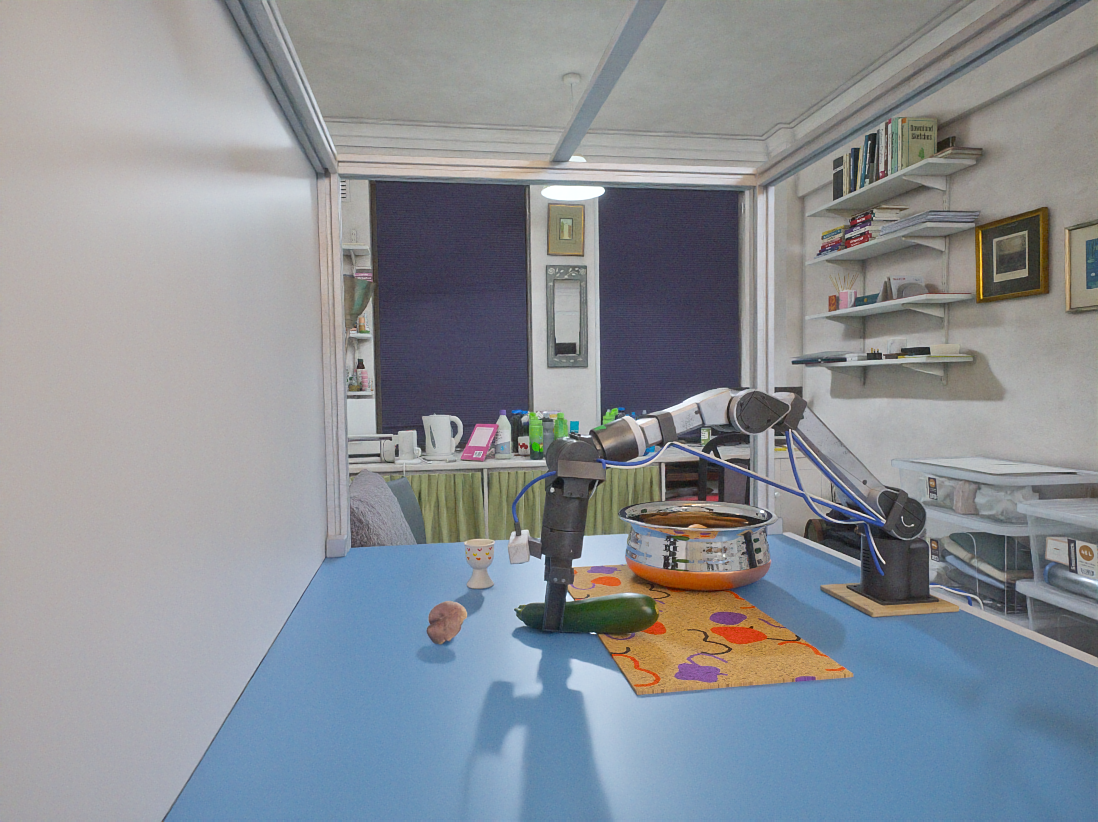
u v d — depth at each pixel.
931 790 0.571
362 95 3.576
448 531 3.605
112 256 0.480
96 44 0.467
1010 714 0.698
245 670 0.788
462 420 4.232
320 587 1.171
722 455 3.813
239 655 0.765
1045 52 2.530
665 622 0.961
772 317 1.536
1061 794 0.565
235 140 0.797
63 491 0.410
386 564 1.314
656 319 4.400
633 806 0.554
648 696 0.745
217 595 0.693
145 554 0.523
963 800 0.557
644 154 4.236
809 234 4.148
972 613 1.004
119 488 0.483
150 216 0.548
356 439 3.683
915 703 0.722
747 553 1.081
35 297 0.386
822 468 0.974
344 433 1.406
